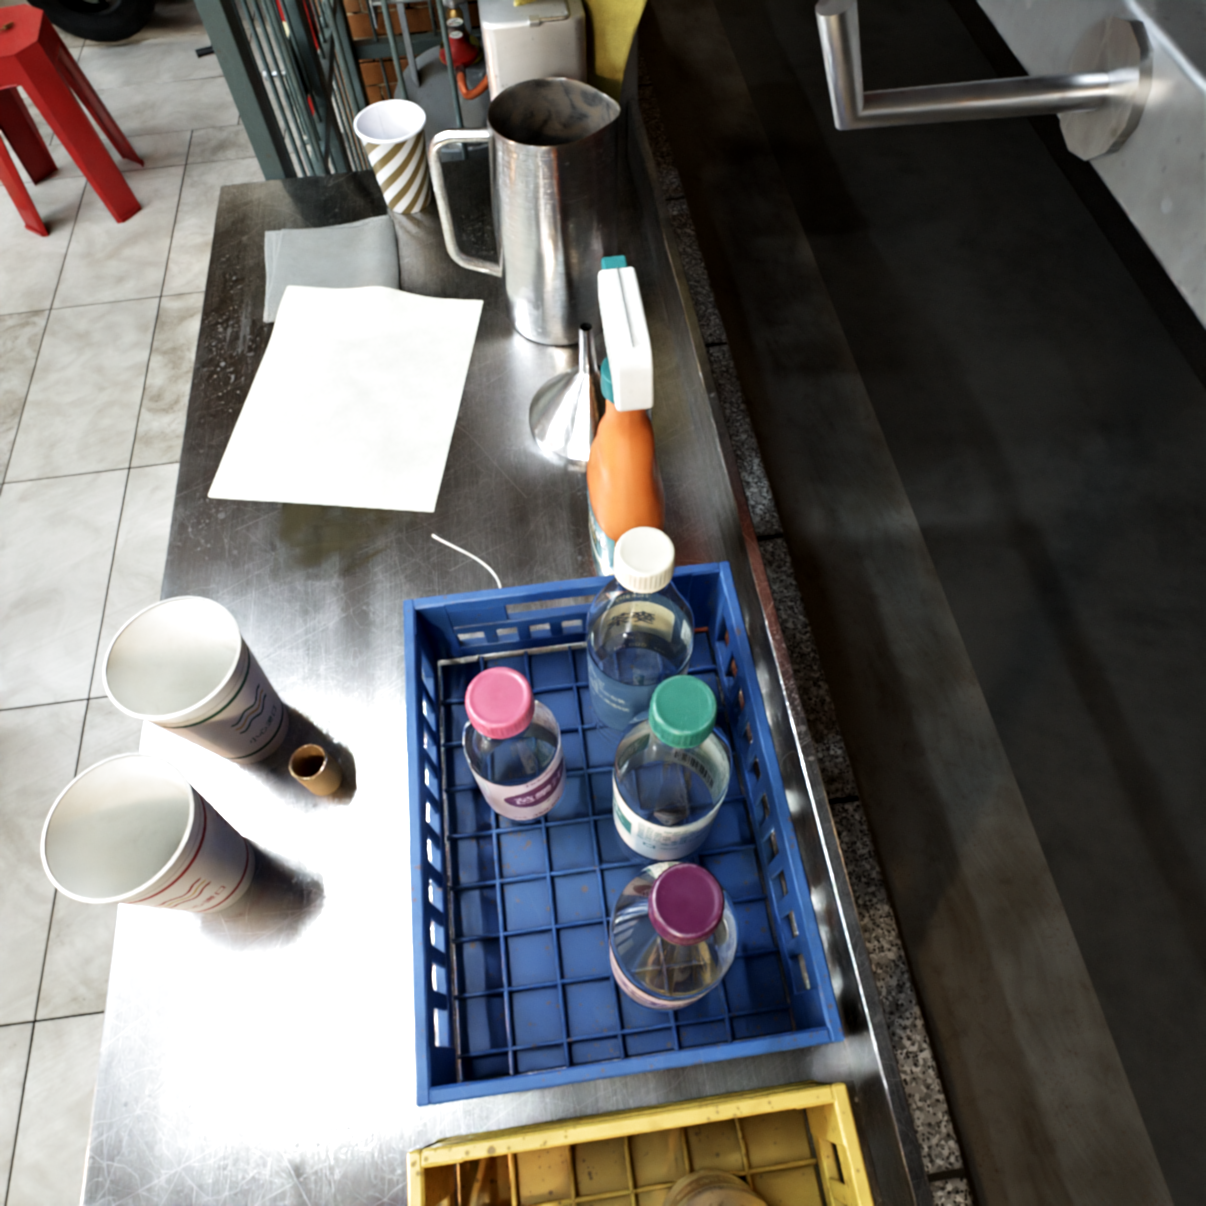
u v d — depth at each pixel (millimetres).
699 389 753
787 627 1730
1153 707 1844
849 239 2615
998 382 2315
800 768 571
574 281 789
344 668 685
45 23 2113
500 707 472
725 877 596
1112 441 2209
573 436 768
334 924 588
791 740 586
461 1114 531
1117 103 176
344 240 933
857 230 2635
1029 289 2494
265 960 578
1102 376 2321
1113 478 2150
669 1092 535
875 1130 500
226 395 833
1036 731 1822
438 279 910
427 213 965
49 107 2128
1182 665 1891
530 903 588
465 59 1584
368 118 912
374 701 671
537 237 746
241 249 941
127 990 569
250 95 1055
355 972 573
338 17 1774
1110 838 1707
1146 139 173
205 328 880
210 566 735
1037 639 1930
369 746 652
